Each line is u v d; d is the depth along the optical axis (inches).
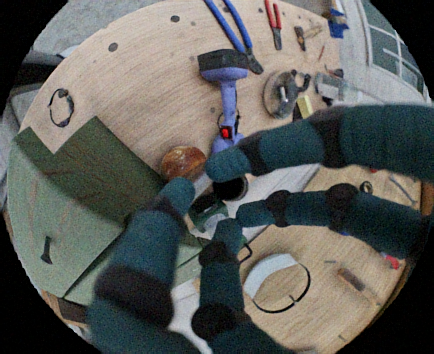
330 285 7.10
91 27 10.63
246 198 19.84
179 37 6.53
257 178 21.49
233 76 7.38
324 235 11.51
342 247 9.38
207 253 2.22
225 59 6.34
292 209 2.26
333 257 9.24
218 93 10.73
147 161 10.37
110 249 2.28
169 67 7.58
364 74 20.93
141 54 6.00
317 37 12.42
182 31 6.32
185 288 12.95
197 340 6.47
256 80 11.93
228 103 9.17
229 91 8.70
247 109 13.30
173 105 9.31
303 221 2.09
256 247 13.96
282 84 13.43
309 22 9.91
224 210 15.05
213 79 8.08
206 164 2.65
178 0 4.33
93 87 5.26
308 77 14.86
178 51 7.18
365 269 5.53
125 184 5.43
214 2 5.43
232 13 6.48
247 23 7.78
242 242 11.71
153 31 5.36
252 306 9.00
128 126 8.16
